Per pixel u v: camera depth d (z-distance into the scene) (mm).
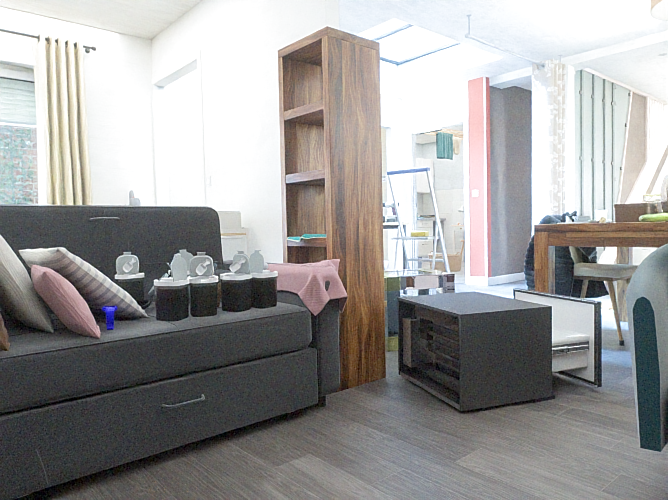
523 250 6848
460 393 2056
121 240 2300
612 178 6480
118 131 4588
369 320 2502
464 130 6420
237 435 1903
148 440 1635
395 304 3108
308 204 2693
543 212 5245
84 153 4247
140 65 4707
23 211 2066
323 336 2117
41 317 1588
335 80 2334
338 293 2123
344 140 2376
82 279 1673
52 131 4122
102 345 1542
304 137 2669
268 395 1933
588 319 2331
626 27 4720
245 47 3519
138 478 1589
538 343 2176
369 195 2489
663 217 2654
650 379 1259
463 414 2063
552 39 4989
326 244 2371
